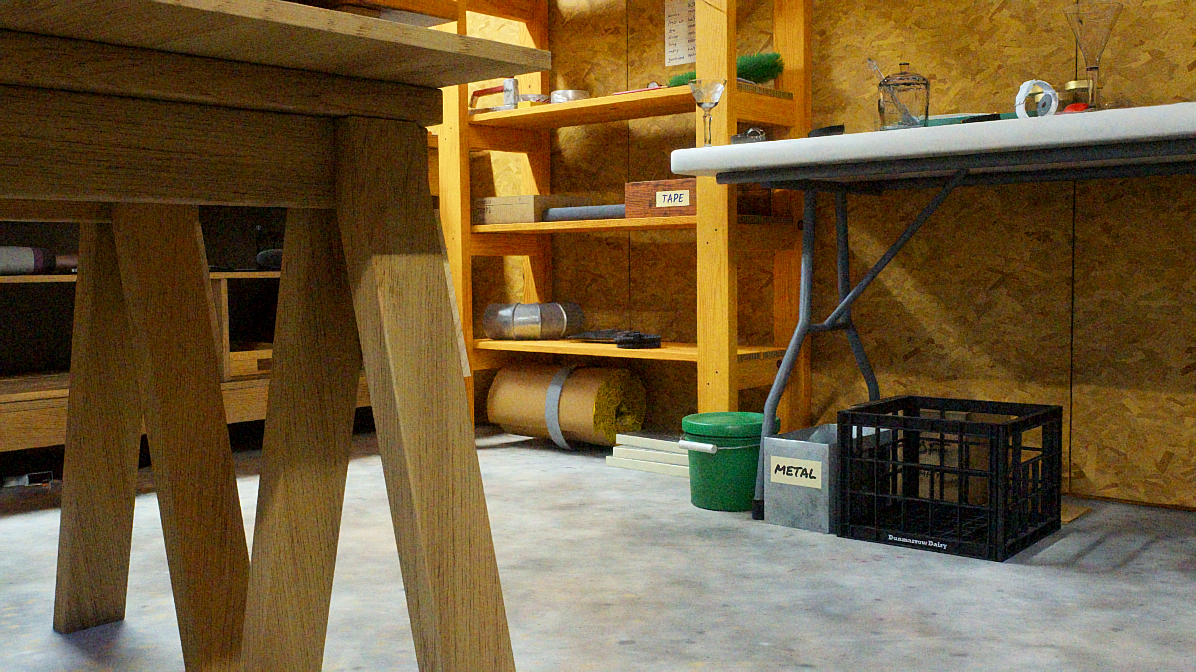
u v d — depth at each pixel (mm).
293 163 1109
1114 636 1557
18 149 919
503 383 3192
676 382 3133
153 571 1945
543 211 3049
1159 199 2301
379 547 2092
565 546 2084
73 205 1421
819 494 2163
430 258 1162
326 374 1244
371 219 1117
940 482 2313
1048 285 2456
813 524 2176
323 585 1328
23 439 2590
